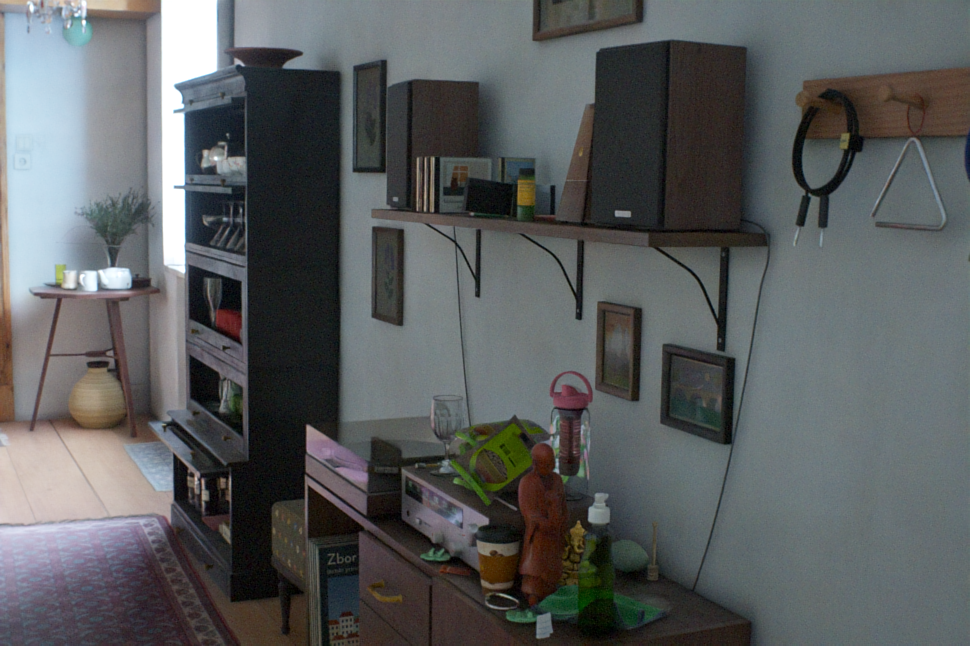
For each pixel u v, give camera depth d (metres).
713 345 2.202
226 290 4.767
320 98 3.905
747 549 2.135
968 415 1.678
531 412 2.842
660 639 2.027
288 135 3.876
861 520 1.876
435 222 2.699
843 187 1.884
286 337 3.954
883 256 1.813
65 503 5.113
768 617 2.089
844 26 1.865
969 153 1.599
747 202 2.098
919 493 1.766
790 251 2.002
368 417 3.821
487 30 2.969
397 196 2.945
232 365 4.088
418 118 2.855
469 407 3.147
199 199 4.679
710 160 2.010
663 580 2.318
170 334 6.512
